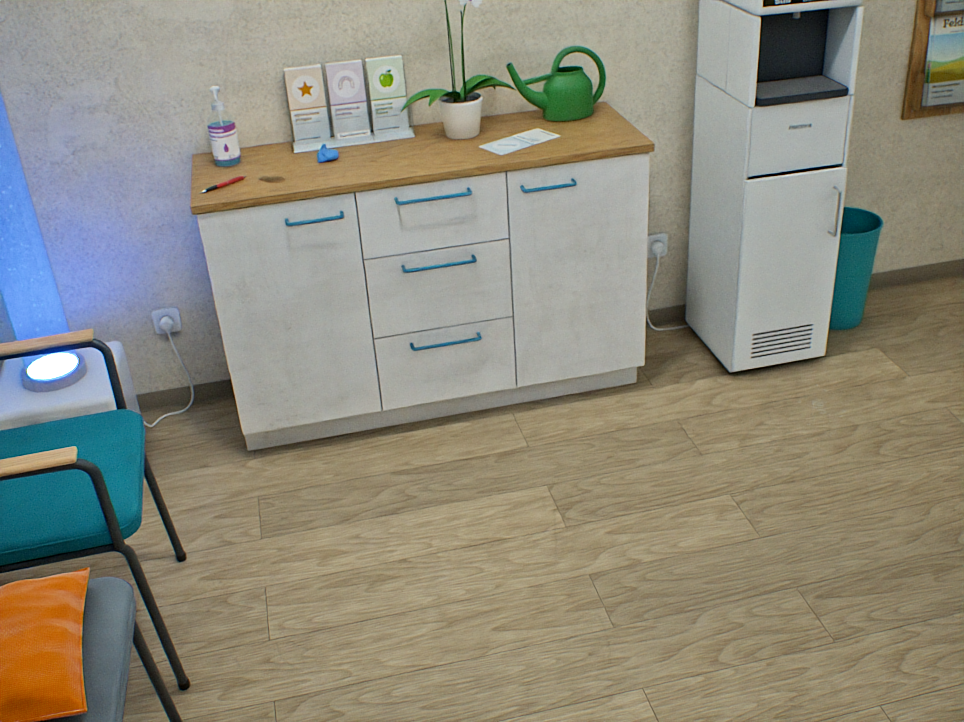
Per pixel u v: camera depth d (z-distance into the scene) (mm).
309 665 2318
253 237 2661
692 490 2779
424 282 2837
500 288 2901
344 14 2829
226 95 2861
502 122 3000
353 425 3091
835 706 2139
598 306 3005
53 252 2961
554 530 2670
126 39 2729
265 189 2642
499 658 2306
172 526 2585
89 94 2774
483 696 2216
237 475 2948
